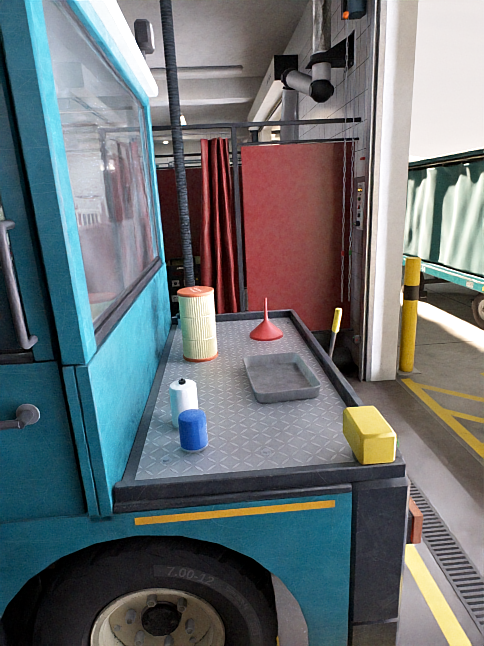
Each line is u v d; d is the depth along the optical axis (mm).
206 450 1100
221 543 965
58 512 921
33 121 694
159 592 1064
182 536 1051
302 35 4794
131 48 1350
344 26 3377
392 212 2947
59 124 747
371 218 2966
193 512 936
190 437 1077
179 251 5307
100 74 1554
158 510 928
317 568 1006
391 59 2671
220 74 6848
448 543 1765
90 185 14636
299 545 983
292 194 3280
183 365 1676
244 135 11671
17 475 888
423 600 1527
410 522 1068
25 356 825
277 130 10930
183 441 1090
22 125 695
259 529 962
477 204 4101
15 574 950
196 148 14540
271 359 1628
